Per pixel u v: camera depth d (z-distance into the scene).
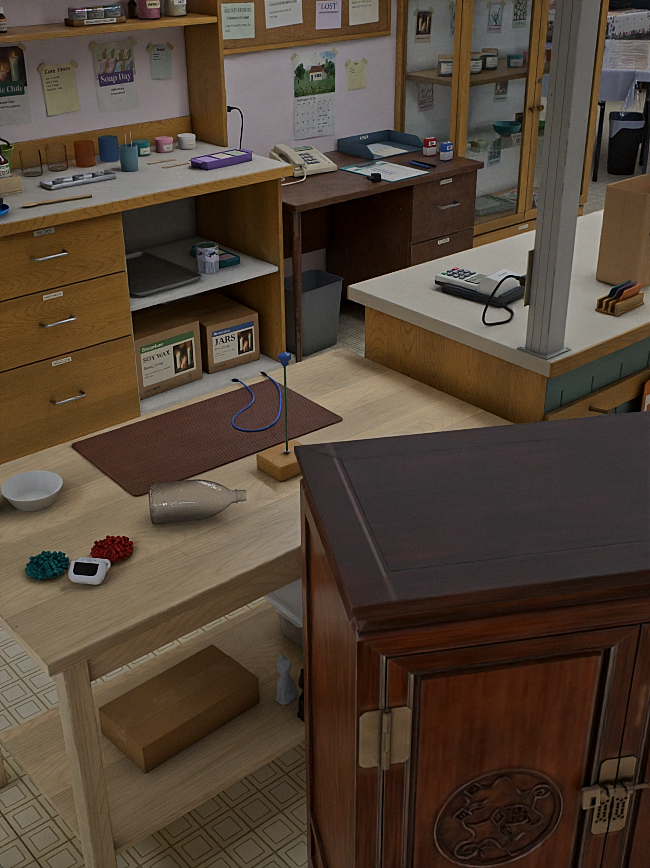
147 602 1.733
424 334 2.484
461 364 2.420
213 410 2.358
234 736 2.185
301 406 2.374
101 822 1.851
